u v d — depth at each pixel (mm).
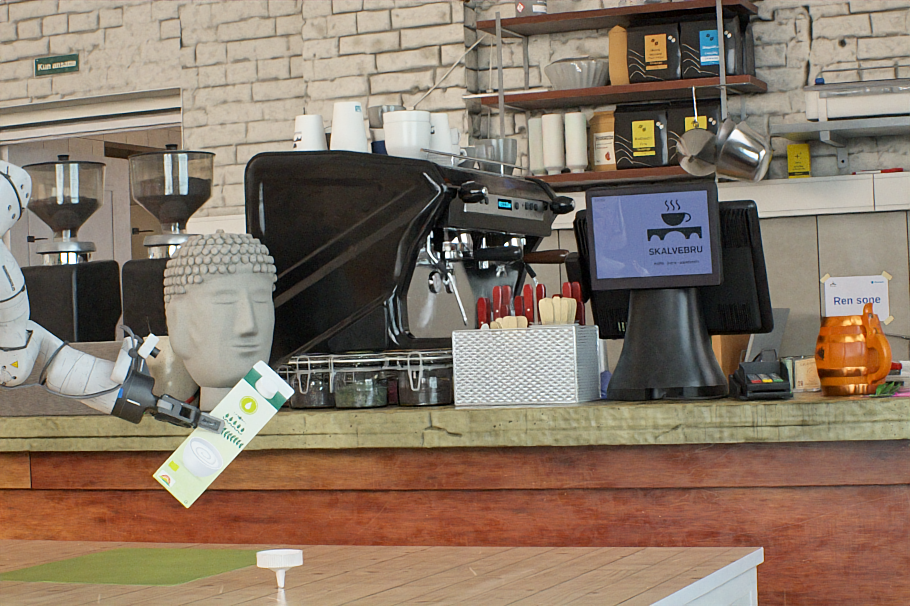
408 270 4045
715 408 3387
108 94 7309
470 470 3619
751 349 5887
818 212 6210
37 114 7657
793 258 6294
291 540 3784
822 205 6201
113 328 4479
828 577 3376
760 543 3423
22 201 2607
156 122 7440
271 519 3801
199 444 2855
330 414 3673
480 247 4481
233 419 2859
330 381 3801
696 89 6226
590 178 6310
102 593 2861
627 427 3451
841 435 3300
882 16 6180
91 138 8877
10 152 7867
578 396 3640
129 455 3907
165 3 7208
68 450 3909
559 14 6345
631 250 3656
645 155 6250
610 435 3463
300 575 3018
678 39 6204
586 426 3478
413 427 3606
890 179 6114
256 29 7067
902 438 3260
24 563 3289
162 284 4259
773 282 6321
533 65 6657
